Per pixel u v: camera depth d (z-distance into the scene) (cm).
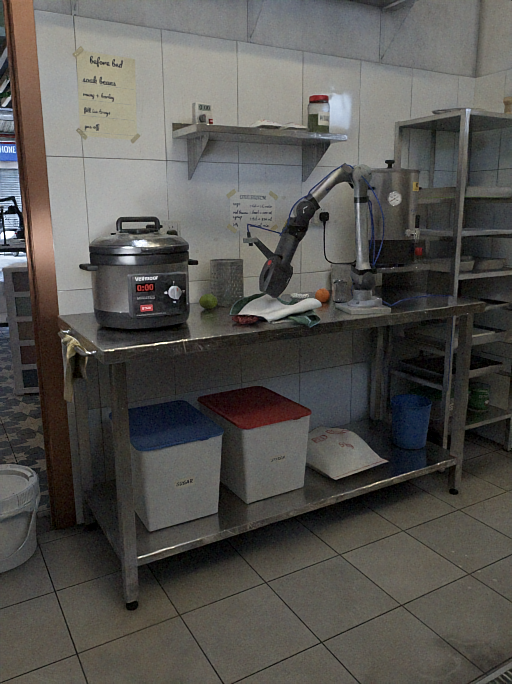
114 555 197.9
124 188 202.8
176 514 184.1
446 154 277.0
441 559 193.9
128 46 194.6
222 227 224.7
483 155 278.0
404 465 227.0
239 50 214.6
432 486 245.1
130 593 168.8
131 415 200.3
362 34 241.3
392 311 200.7
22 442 296.2
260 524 188.6
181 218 215.5
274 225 236.1
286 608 170.7
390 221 225.9
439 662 149.8
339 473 215.2
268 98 224.2
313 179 241.7
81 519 217.9
